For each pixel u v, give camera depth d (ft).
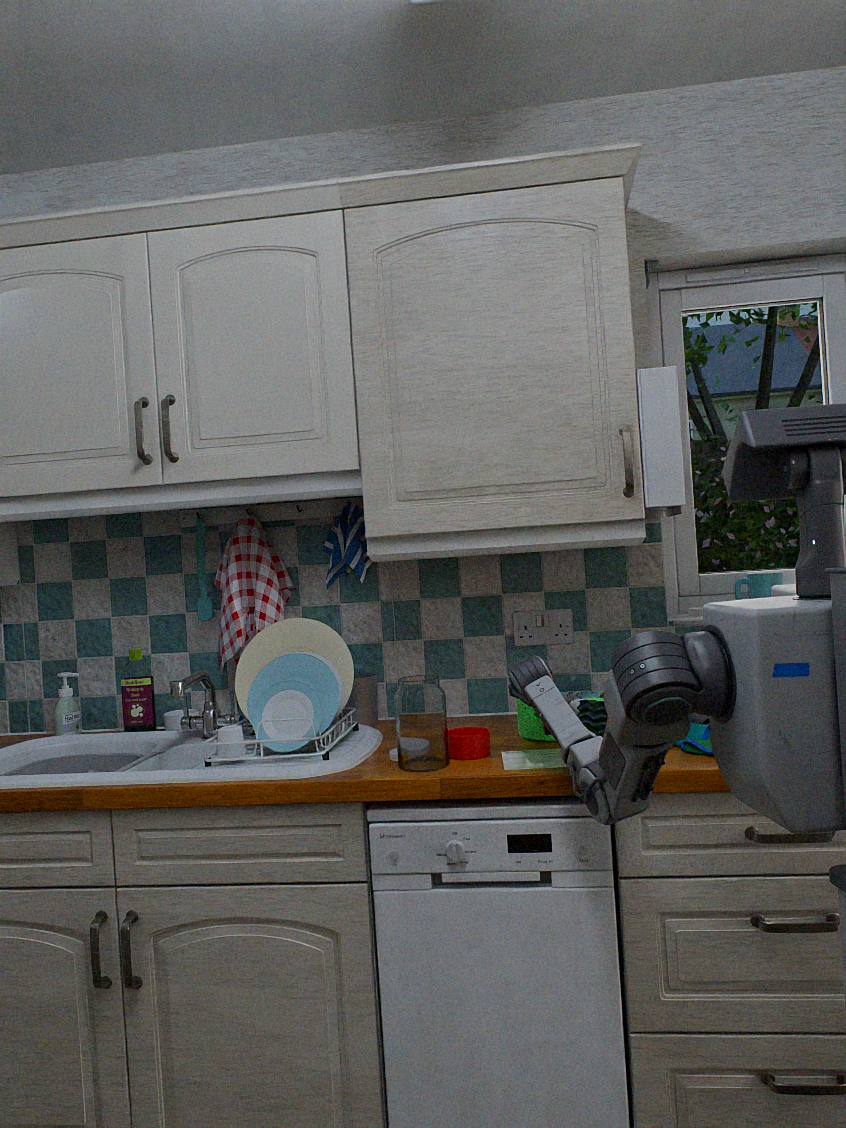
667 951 5.355
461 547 6.478
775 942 5.262
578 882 5.387
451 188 6.345
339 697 6.213
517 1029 5.444
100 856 5.803
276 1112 5.667
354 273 6.478
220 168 7.686
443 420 6.406
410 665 7.495
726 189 7.146
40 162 7.763
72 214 6.628
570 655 7.322
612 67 6.822
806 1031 5.245
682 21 6.275
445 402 6.402
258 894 5.667
